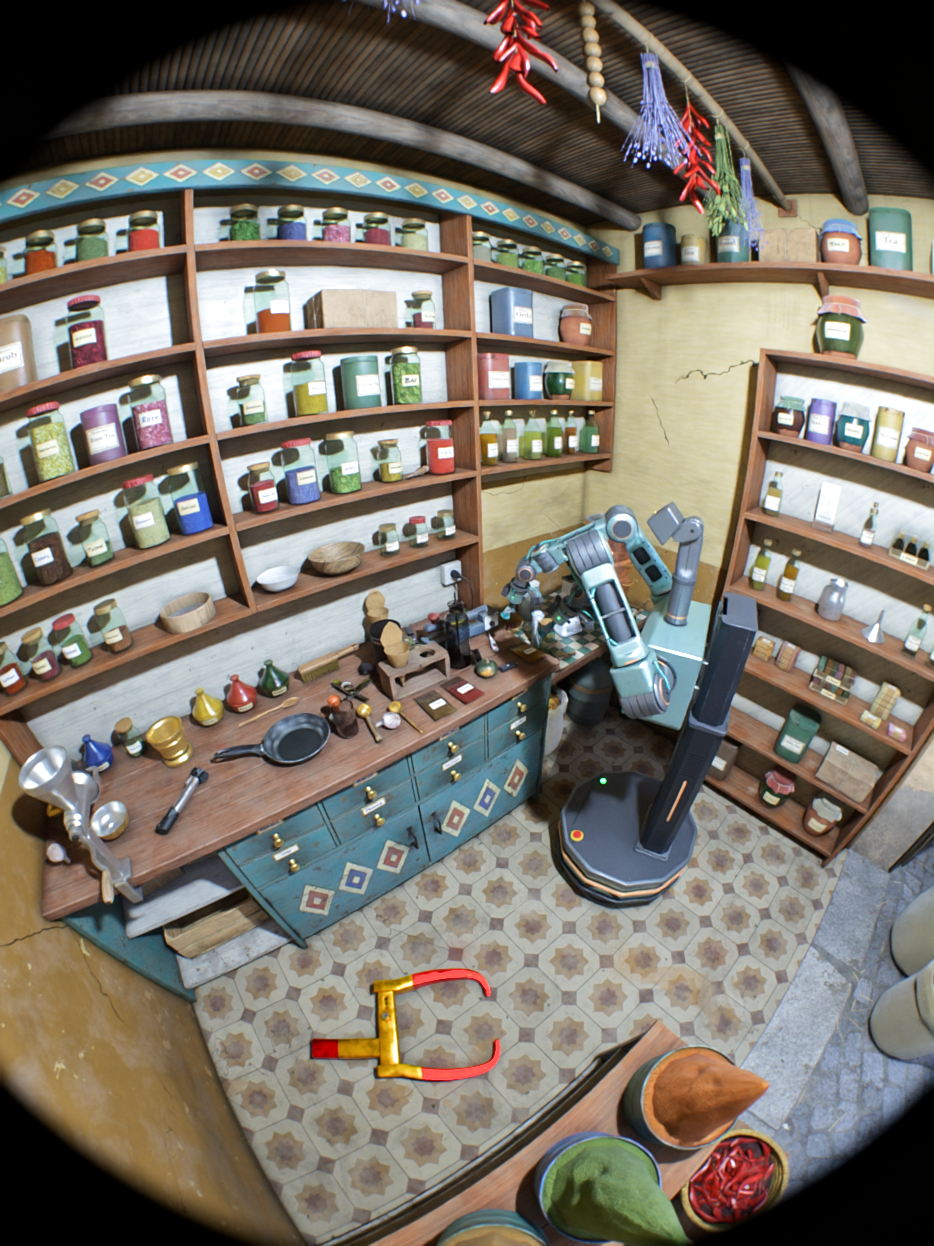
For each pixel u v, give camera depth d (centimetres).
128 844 81.7
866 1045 68.0
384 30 32.6
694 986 109.6
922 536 93.2
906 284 60.3
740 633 89.8
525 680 140.1
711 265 101.9
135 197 56.5
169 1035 76.8
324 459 126.2
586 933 135.1
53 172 38.0
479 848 172.5
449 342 130.8
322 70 42.0
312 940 134.1
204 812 93.6
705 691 102.1
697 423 150.5
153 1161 32.3
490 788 160.5
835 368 95.0
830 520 115.2
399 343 123.6
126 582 100.8
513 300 125.7
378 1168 63.8
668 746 216.8
